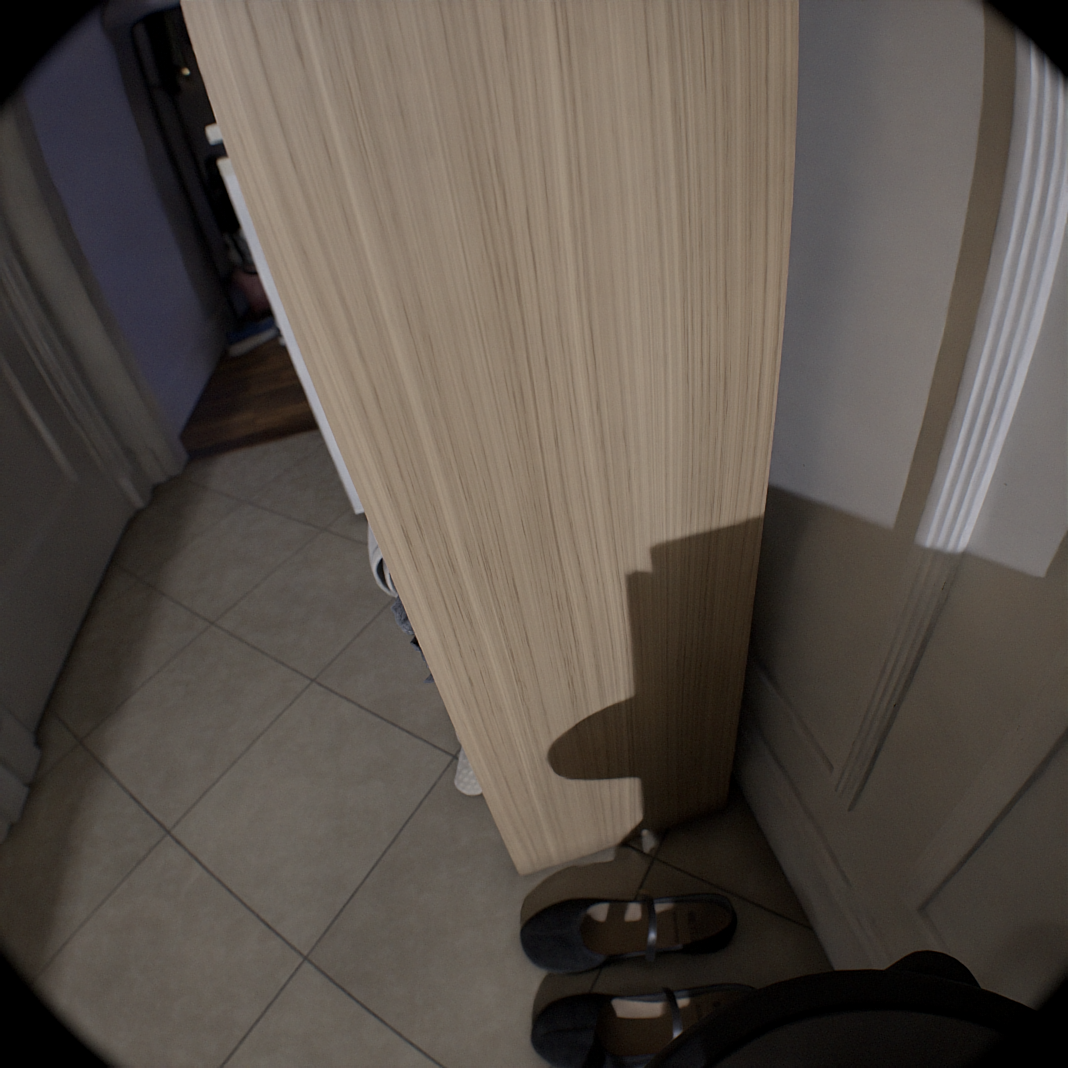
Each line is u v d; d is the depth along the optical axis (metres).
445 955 0.696
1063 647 0.271
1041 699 0.289
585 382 0.368
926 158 0.274
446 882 0.767
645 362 0.370
